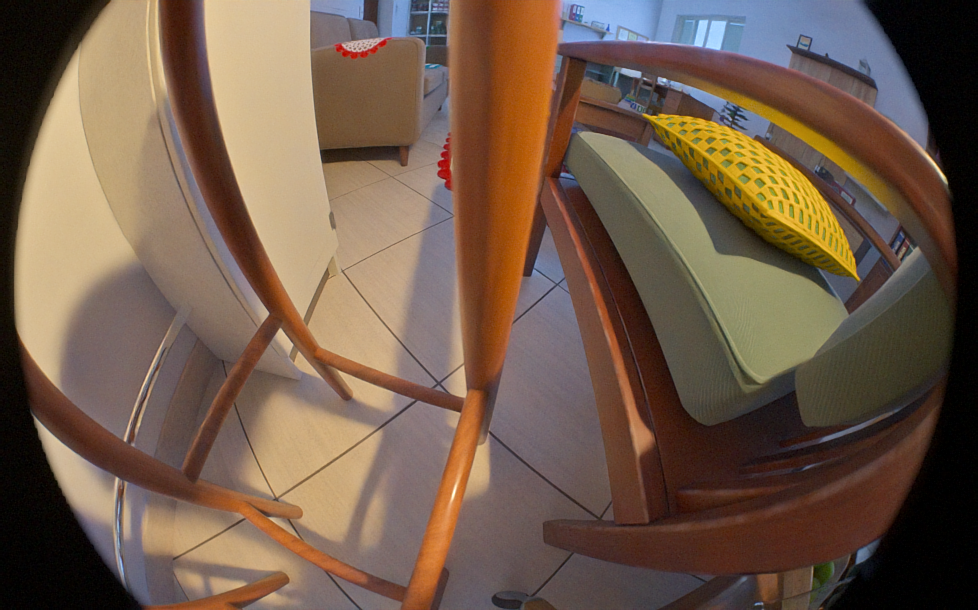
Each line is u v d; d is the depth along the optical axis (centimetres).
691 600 9.9
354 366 32.3
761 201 18.1
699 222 25.9
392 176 113.2
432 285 71.8
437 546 13.2
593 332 32.1
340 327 59.4
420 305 66.9
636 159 37.8
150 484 5.7
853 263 17.6
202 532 18.2
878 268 45.8
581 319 35.9
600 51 24.2
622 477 20.5
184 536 14.9
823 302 19.3
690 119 32.9
